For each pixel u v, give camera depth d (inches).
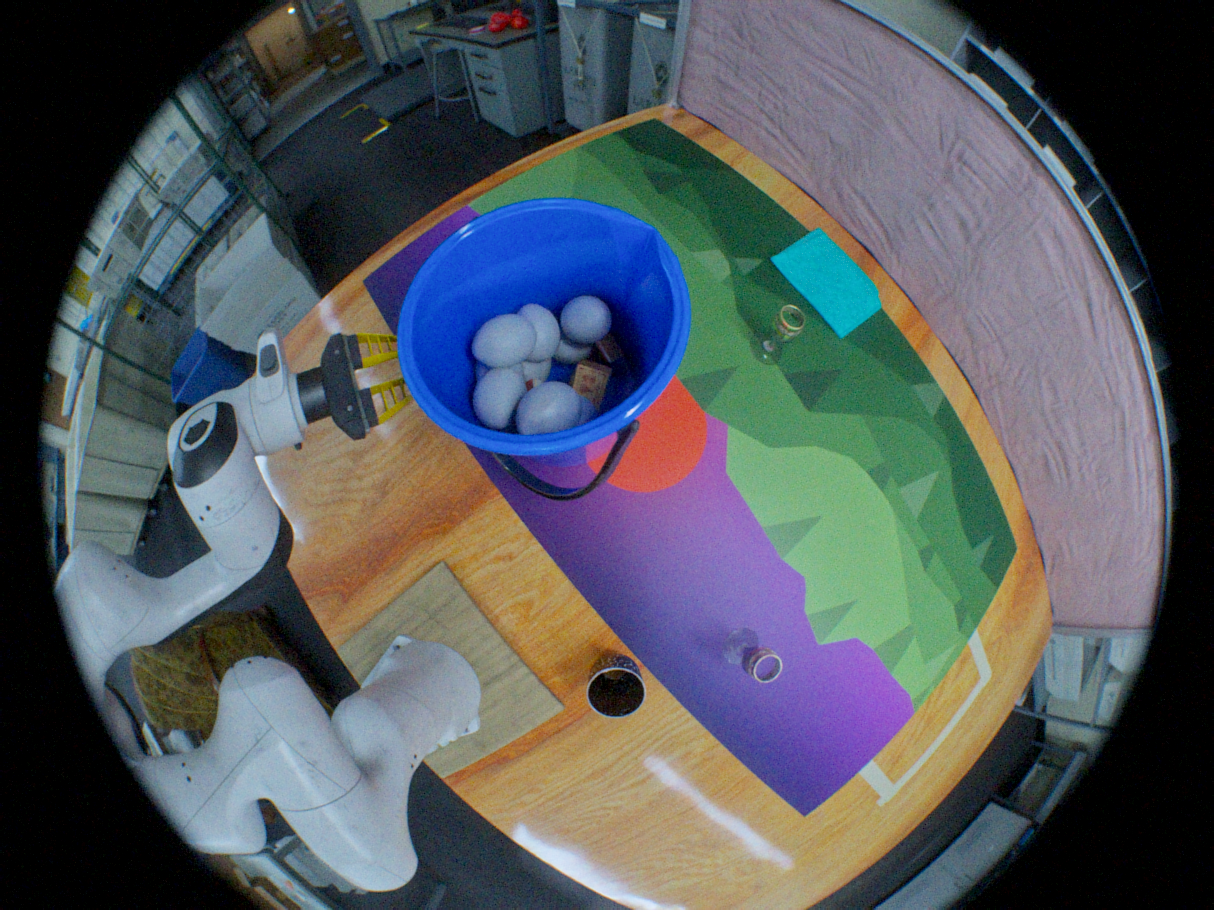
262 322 46.89
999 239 13.69
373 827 6.92
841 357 24.37
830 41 11.91
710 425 23.42
